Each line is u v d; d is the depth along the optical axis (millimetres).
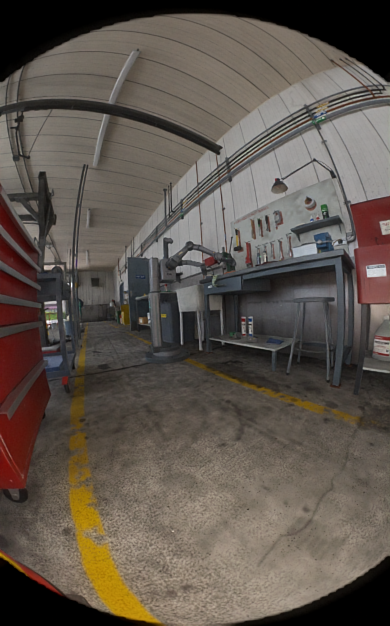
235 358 1820
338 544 122
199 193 2863
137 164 2734
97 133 1756
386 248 577
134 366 1702
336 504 248
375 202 842
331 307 1381
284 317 1822
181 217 3371
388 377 831
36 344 684
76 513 271
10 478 201
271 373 1325
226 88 1185
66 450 530
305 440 561
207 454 575
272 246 1814
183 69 873
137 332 4415
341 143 895
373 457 343
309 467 424
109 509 316
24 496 231
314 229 1380
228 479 448
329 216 1185
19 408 379
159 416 851
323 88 641
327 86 582
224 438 661
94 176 2809
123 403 978
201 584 113
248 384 1176
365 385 840
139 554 190
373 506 171
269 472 449
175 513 329
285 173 1510
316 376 1140
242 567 151
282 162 1497
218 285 1769
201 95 1330
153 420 814
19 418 358
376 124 483
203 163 2656
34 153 1614
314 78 611
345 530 153
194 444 636
